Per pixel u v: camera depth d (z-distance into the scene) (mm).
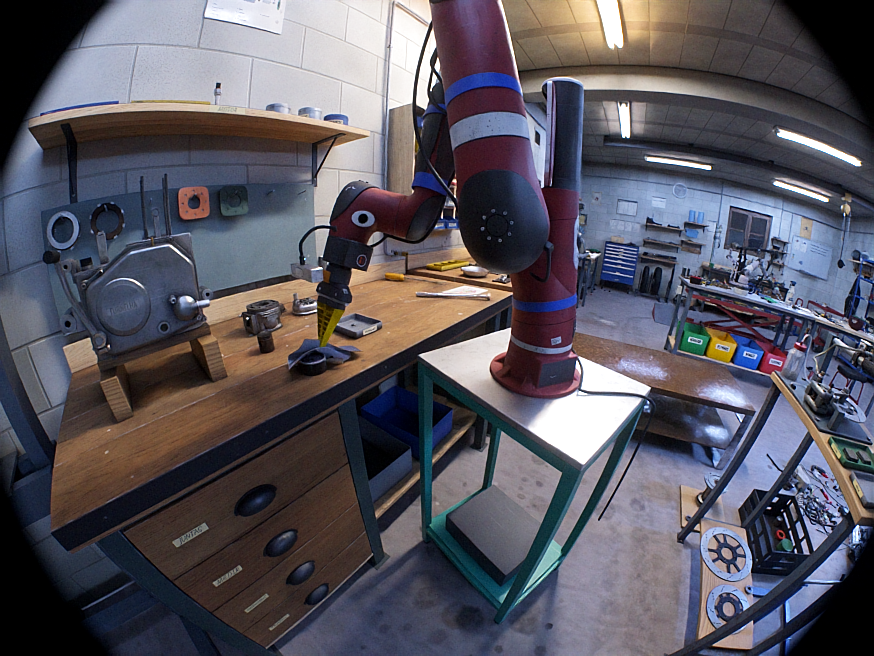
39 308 336
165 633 422
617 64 1672
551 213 494
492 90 285
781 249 3586
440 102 443
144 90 420
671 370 1516
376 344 734
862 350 312
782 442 1294
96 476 230
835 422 321
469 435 1674
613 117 2827
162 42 384
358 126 1102
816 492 815
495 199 331
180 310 407
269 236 910
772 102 1061
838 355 2417
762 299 1905
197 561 351
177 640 423
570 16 1223
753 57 852
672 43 1156
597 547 960
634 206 5190
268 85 730
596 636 618
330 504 652
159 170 557
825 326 1426
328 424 606
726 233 4281
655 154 3848
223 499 405
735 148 2454
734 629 303
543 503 1208
